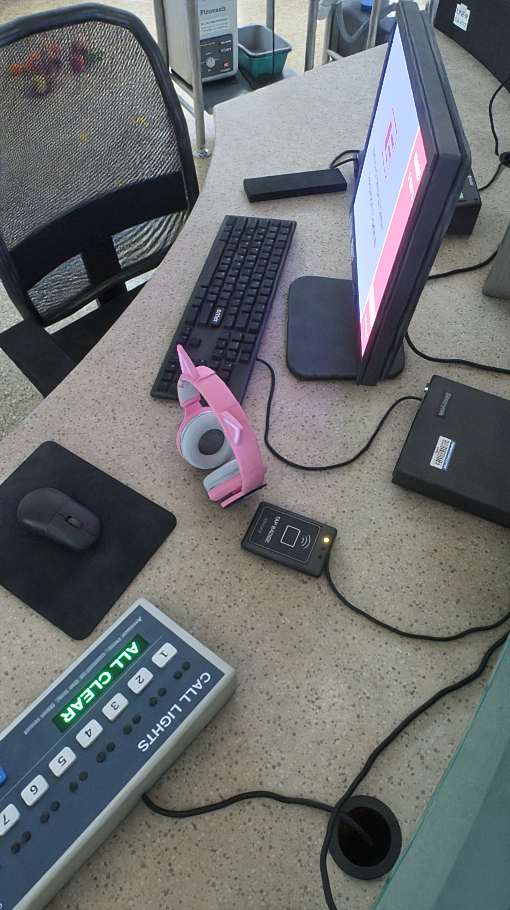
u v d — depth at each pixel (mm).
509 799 514
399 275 611
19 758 562
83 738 557
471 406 804
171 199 1285
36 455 797
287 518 732
